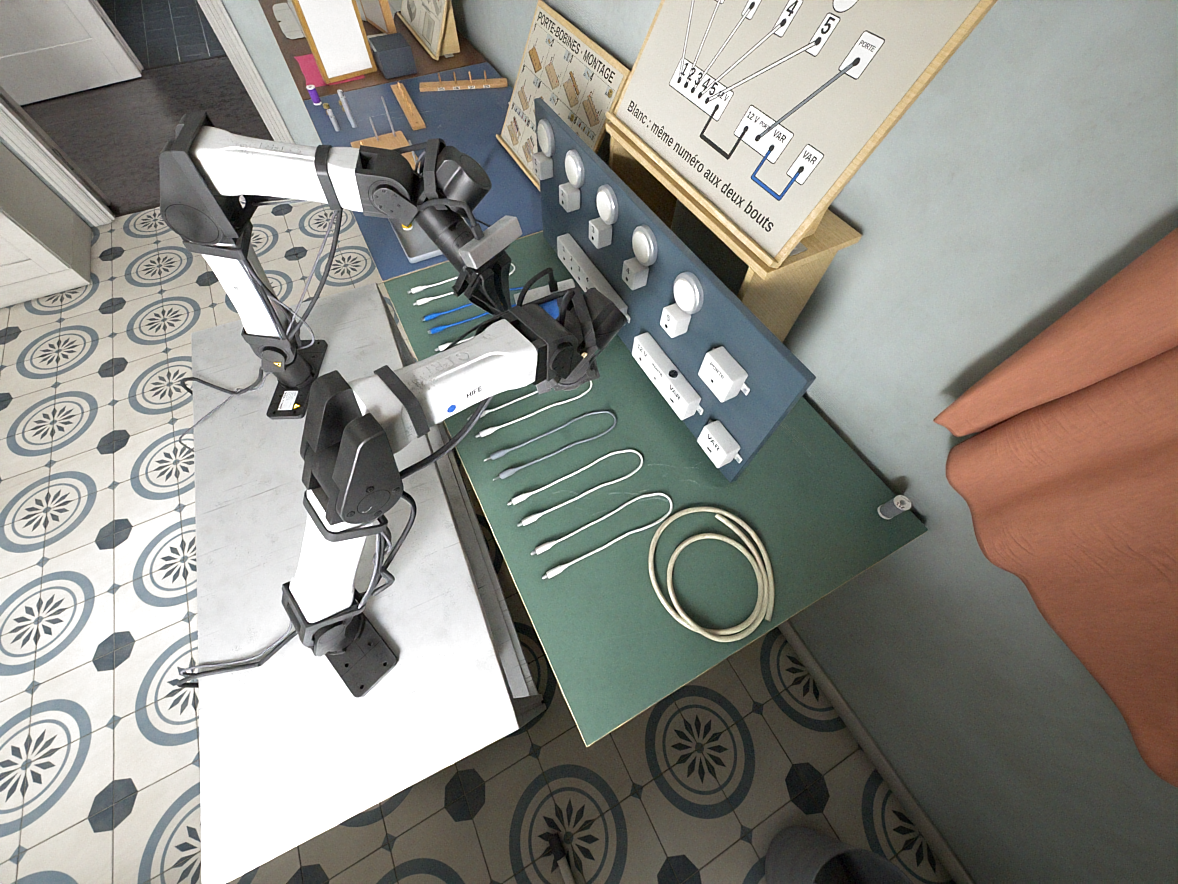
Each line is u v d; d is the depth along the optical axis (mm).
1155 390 407
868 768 1181
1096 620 513
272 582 712
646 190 891
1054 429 484
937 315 601
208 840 557
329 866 1081
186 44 3378
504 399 846
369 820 1124
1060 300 485
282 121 2304
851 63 489
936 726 926
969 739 859
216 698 632
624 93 743
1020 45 437
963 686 819
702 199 637
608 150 1150
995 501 572
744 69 581
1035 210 474
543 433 809
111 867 1081
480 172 611
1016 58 443
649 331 797
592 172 752
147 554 1456
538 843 1103
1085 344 424
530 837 1108
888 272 636
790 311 751
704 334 650
